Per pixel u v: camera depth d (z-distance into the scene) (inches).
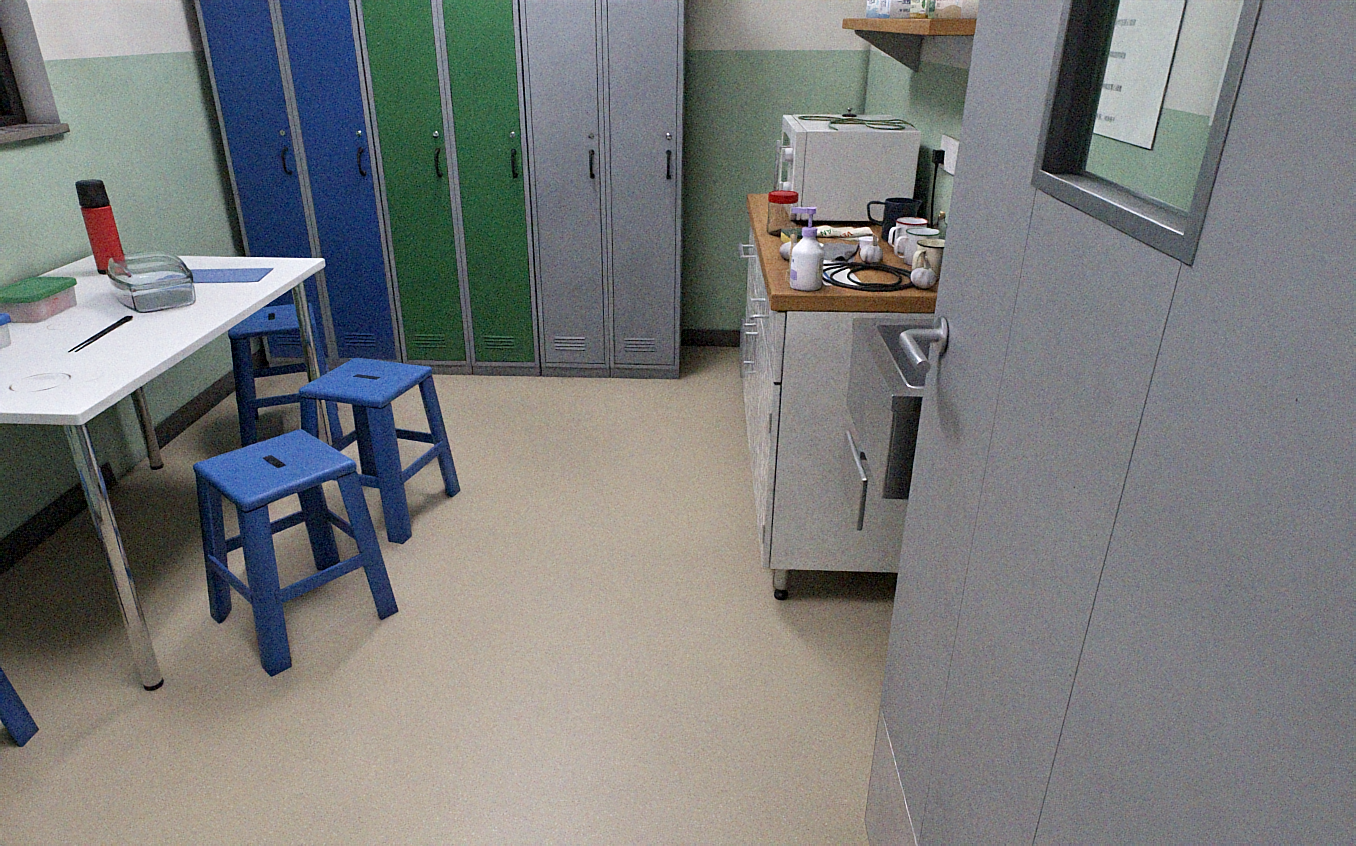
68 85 106.48
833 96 145.32
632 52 127.68
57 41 104.59
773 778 70.83
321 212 139.96
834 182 101.02
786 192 97.74
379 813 67.81
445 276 143.27
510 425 132.25
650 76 128.90
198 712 77.72
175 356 78.44
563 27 126.79
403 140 134.62
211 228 137.77
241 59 131.03
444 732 75.44
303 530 105.18
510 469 119.34
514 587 94.58
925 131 105.84
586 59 128.41
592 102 130.83
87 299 93.10
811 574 96.75
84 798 69.27
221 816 67.64
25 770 71.86
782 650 85.12
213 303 91.93
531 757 72.86
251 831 66.38
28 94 104.13
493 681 81.20
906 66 110.16
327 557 96.67
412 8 126.84
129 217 118.09
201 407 135.15
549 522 106.77
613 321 144.96
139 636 77.87
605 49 127.71
